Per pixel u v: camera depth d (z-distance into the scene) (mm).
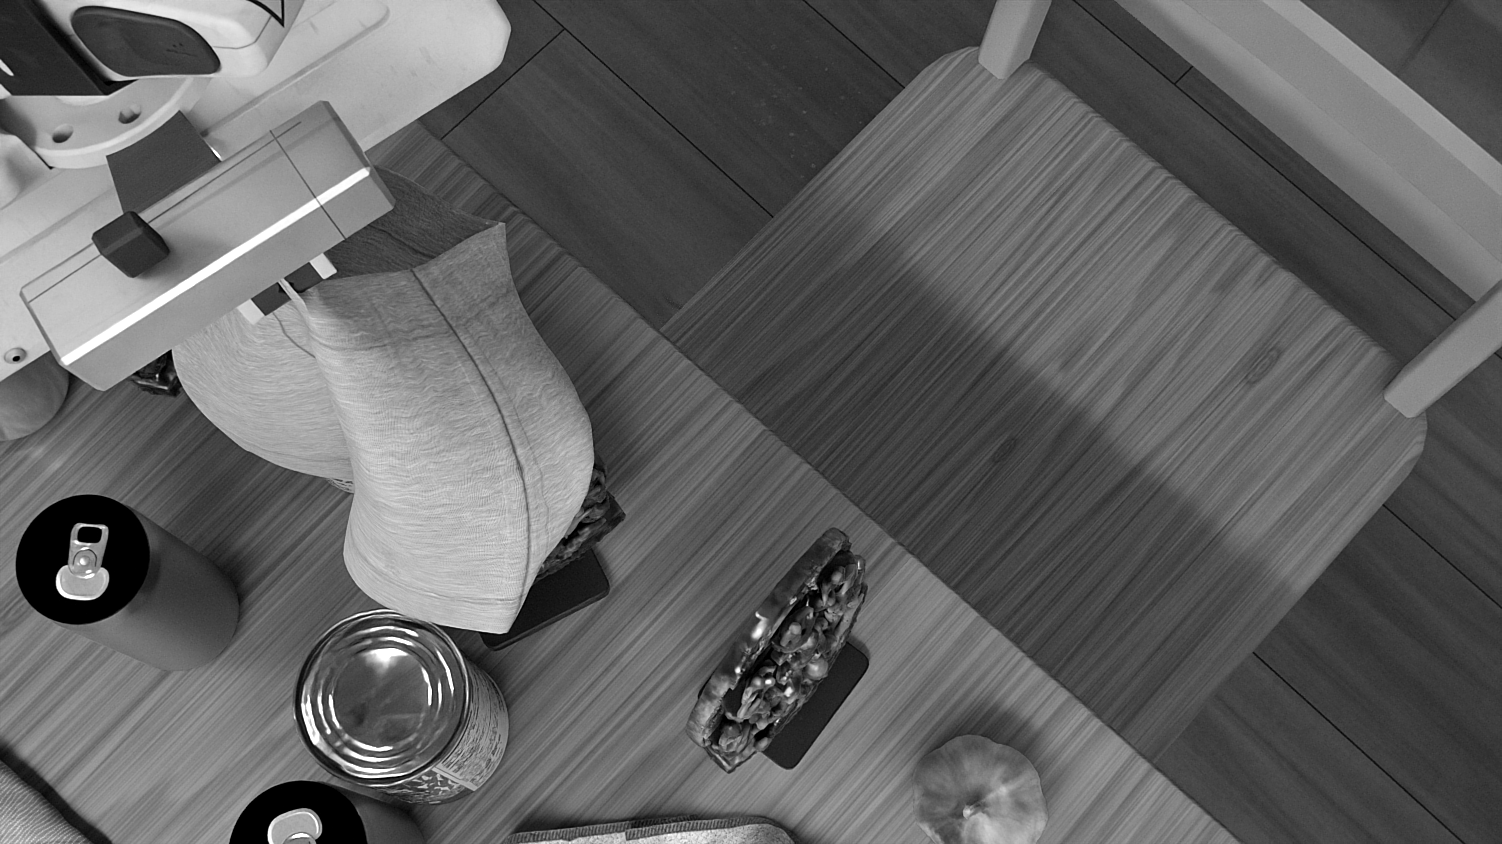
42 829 788
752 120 1714
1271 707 1563
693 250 1679
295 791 683
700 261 1676
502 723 792
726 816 806
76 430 855
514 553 669
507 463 654
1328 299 1663
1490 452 1624
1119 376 1169
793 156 1704
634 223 1686
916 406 1164
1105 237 1195
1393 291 1665
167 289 449
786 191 1694
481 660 825
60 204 497
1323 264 1673
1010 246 1193
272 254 459
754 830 793
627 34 1739
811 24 1741
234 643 827
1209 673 1117
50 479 848
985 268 1189
